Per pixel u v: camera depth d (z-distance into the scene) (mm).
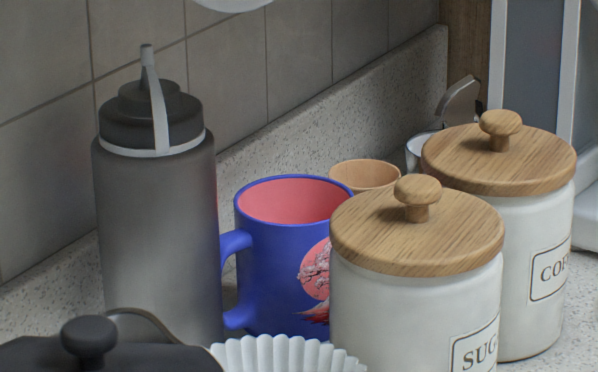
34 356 531
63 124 860
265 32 1054
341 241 793
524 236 882
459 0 1322
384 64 1226
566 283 1034
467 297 782
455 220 811
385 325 788
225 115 1029
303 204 1001
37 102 832
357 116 1198
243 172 1046
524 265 892
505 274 893
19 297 837
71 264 878
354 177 1120
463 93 1132
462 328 790
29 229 852
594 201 1079
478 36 1326
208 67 994
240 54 1029
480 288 787
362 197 847
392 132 1269
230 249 918
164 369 522
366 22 1202
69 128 866
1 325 827
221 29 998
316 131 1136
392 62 1238
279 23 1070
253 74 1052
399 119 1277
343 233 800
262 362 770
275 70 1080
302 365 767
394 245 783
